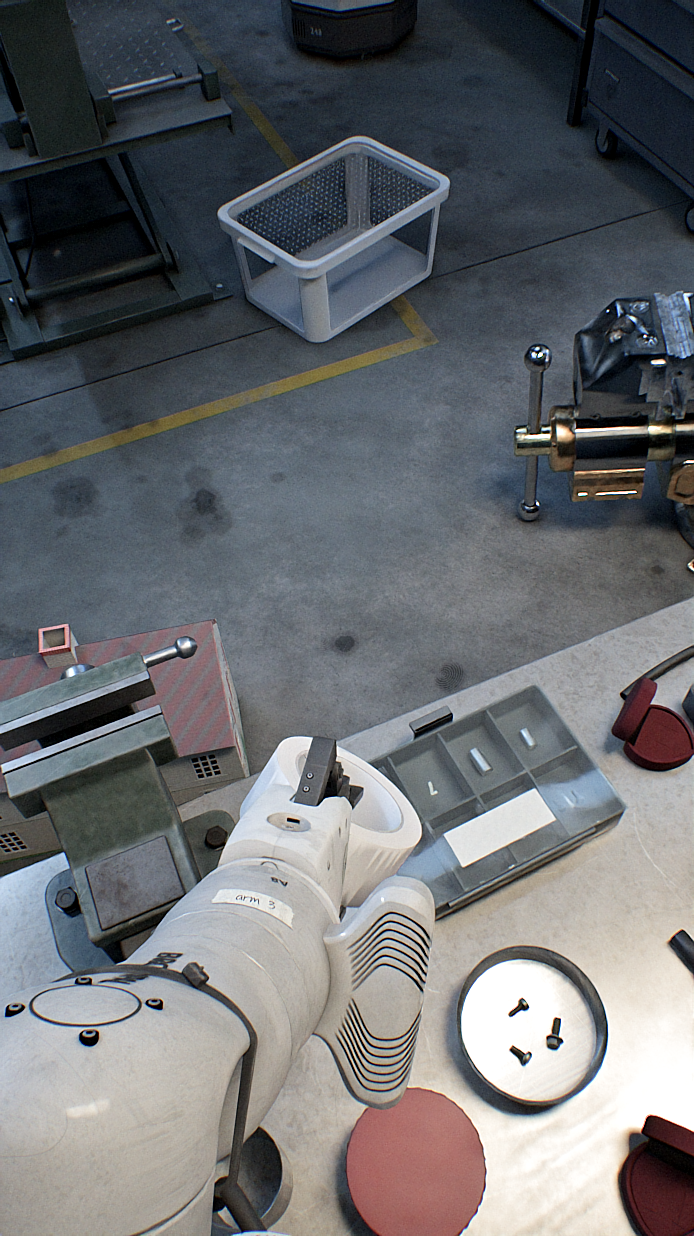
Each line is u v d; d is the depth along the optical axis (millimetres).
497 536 2175
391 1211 615
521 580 2099
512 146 3151
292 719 1919
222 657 1701
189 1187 218
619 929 766
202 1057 230
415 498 2255
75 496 2308
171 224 2901
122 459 2375
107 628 2072
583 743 865
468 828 783
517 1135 684
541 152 3122
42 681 1551
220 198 3047
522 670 913
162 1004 238
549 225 2879
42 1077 207
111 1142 204
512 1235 649
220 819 821
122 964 277
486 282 2729
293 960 345
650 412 1848
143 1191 207
